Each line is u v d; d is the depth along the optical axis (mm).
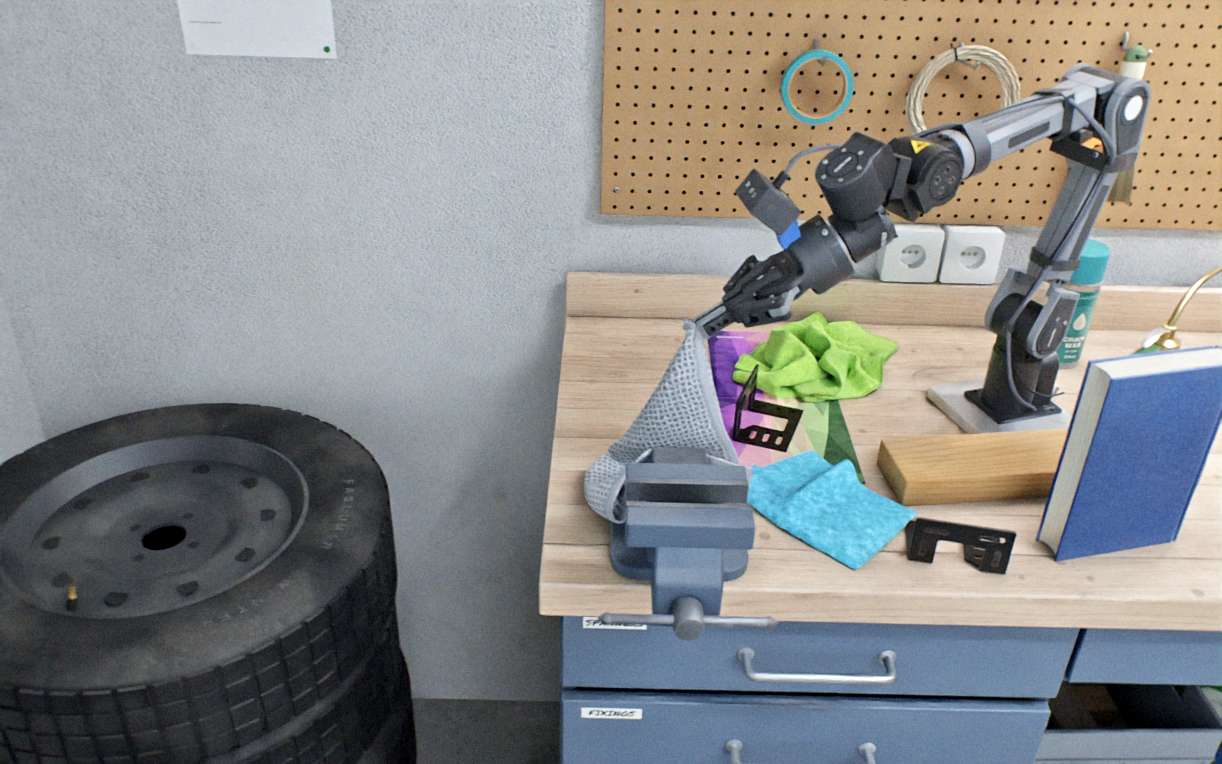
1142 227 1587
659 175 1549
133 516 1524
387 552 1492
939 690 1218
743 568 1132
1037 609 1132
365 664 1504
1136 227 1587
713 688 1218
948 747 1267
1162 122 1505
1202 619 1138
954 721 1244
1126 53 1413
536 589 1993
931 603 1128
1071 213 1281
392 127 1539
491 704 2135
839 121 1507
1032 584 1139
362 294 1678
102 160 1568
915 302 1628
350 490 1511
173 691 1235
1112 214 1576
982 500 1261
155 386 1768
